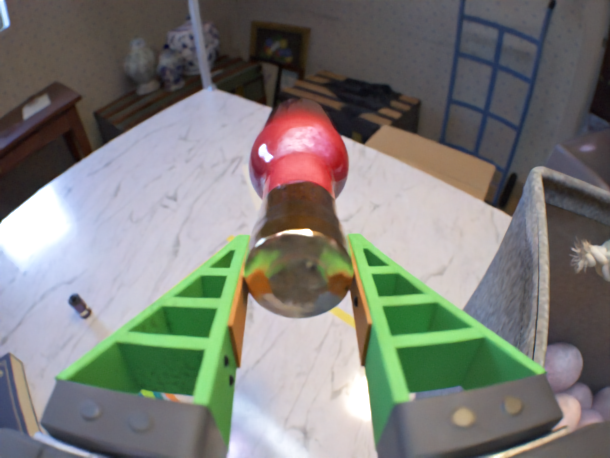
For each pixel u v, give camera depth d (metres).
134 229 0.634
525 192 0.201
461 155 1.064
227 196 0.682
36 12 1.177
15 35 1.149
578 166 0.814
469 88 1.591
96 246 0.608
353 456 0.359
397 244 0.583
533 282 0.144
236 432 0.386
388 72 1.858
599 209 0.186
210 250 0.592
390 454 0.054
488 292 0.233
